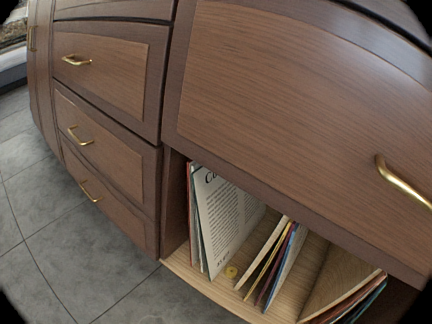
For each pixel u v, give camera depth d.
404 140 0.136
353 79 0.148
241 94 0.216
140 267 0.645
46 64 0.523
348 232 0.204
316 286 0.505
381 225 0.174
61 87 0.490
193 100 0.253
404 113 0.129
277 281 0.377
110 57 0.311
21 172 0.801
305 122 0.190
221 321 0.543
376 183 0.166
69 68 0.417
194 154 0.290
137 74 0.289
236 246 0.598
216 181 0.450
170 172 0.372
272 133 0.214
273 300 0.494
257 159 0.236
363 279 0.282
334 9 0.131
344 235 0.208
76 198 0.795
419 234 0.144
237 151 0.246
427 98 0.108
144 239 0.502
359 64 0.139
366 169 0.169
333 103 0.167
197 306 0.575
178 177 0.403
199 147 0.280
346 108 0.162
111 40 0.294
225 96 0.227
